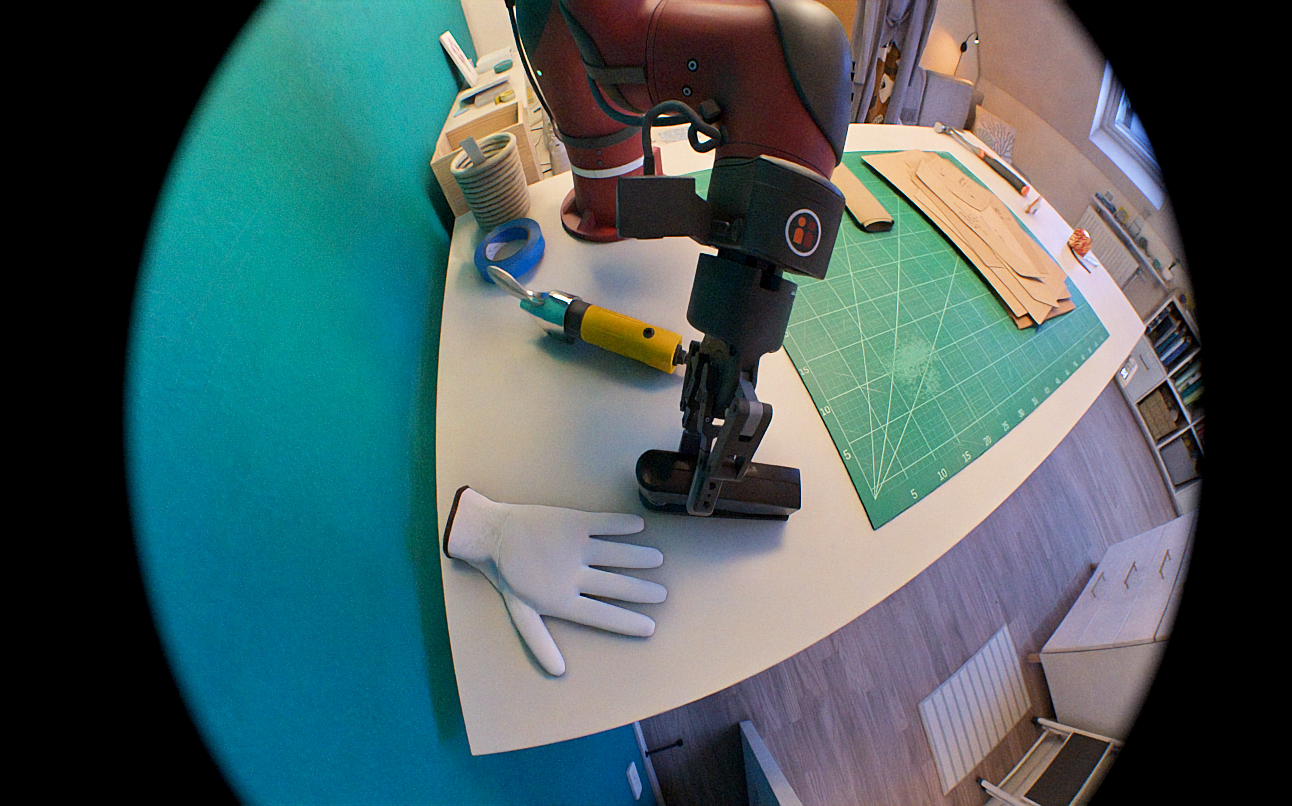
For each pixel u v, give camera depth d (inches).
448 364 17.17
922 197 20.58
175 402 3.75
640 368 16.02
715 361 10.02
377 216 15.34
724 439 8.61
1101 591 28.78
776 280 8.23
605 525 12.70
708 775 36.86
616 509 13.37
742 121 7.02
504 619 11.73
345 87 11.57
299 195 8.96
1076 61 32.79
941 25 59.12
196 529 3.88
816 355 15.58
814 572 11.78
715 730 39.61
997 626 39.21
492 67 38.48
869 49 41.99
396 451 14.23
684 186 7.18
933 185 21.19
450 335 18.09
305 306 9.41
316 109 9.44
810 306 16.87
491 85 29.14
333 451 9.99
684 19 6.42
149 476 2.77
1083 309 16.32
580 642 11.33
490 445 14.90
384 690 8.63
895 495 12.52
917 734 35.04
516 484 14.04
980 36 58.92
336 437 10.31
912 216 20.34
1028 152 68.88
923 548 11.58
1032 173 70.77
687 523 12.97
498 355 17.07
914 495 12.42
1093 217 53.11
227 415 5.49
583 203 19.89
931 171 22.00
